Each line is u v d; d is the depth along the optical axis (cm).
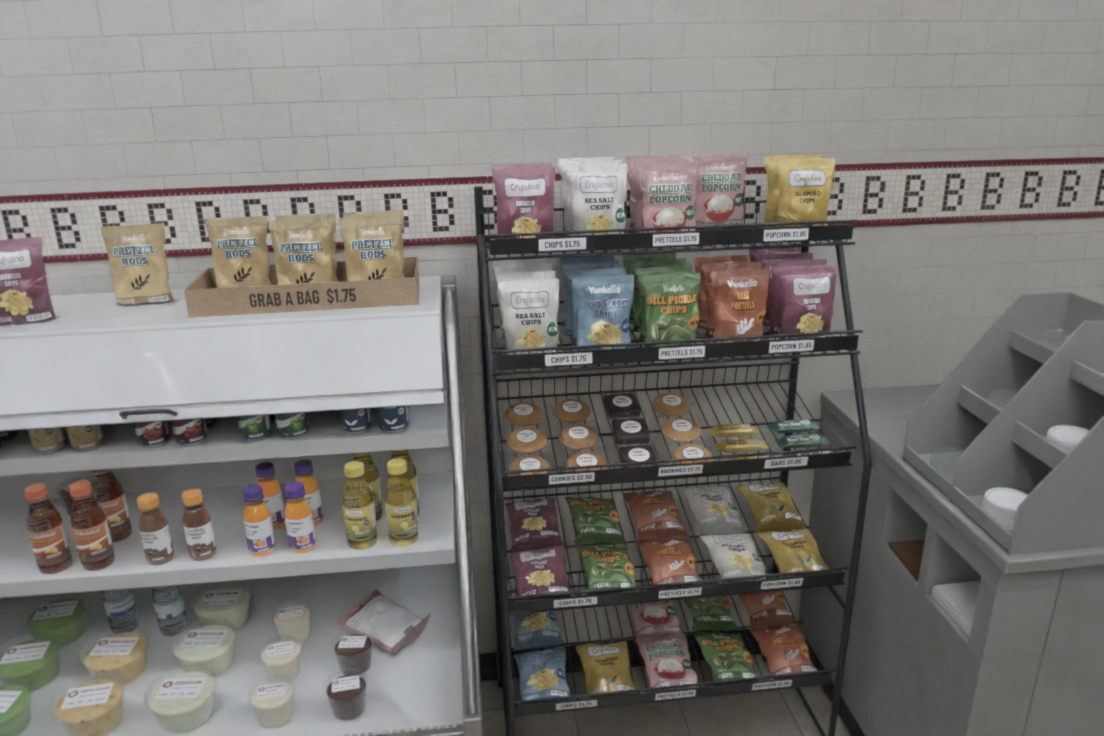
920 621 186.0
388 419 180.2
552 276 189.5
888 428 207.7
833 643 233.0
